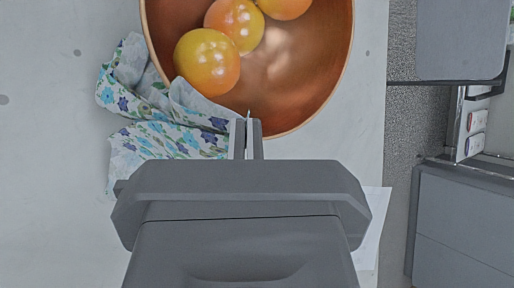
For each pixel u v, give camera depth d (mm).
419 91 1969
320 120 566
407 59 1834
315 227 120
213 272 103
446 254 1997
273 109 415
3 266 357
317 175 138
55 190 367
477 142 1895
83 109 364
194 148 262
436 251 2054
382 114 656
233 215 124
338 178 137
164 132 281
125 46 350
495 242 1727
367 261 748
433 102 2082
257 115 407
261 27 378
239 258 109
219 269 104
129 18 368
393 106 1862
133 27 372
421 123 2062
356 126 621
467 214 1822
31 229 363
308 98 408
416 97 1966
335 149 604
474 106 1877
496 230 1708
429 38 870
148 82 366
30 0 317
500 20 755
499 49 775
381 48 609
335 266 107
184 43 326
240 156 166
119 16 362
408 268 2345
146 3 316
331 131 587
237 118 203
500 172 1907
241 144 176
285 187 132
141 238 115
